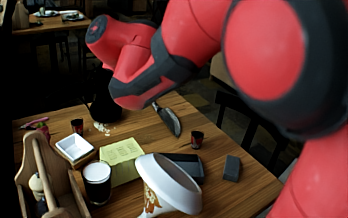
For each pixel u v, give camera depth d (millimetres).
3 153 956
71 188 665
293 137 184
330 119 153
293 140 2330
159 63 353
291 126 172
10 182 950
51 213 371
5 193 791
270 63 148
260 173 841
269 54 146
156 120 1058
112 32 491
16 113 1971
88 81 939
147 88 417
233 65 178
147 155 610
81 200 557
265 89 159
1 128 1044
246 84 172
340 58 131
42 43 2750
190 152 905
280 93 153
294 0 133
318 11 128
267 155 2106
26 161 551
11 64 2363
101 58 540
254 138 2304
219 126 1419
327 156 182
